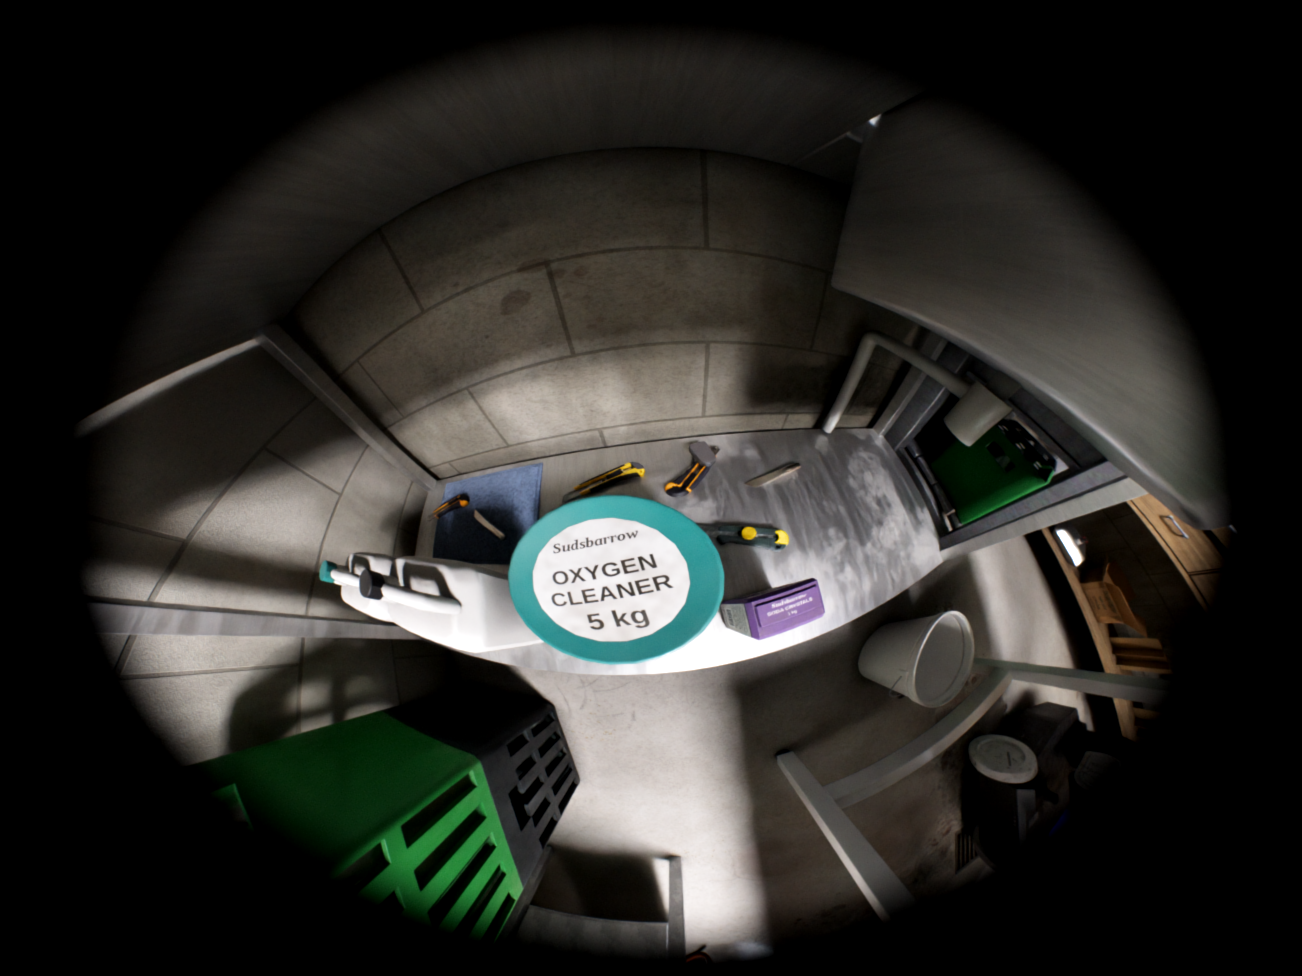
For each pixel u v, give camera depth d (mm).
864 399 499
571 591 232
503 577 272
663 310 300
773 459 536
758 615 219
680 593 225
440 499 541
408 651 271
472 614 179
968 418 126
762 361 411
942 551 313
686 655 320
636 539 262
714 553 246
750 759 187
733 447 562
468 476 578
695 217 119
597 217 112
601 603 223
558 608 220
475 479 563
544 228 114
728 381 464
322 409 176
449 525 487
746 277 226
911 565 331
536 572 244
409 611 153
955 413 149
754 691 353
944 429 629
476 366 330
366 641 176
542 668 302
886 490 458
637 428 577
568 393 451
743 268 208
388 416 340
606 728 301
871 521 419
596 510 285
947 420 169
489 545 455
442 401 375
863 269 81
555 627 207
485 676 380
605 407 503
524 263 165
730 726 284
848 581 355
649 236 154
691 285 251
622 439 607
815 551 405
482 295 196
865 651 332
